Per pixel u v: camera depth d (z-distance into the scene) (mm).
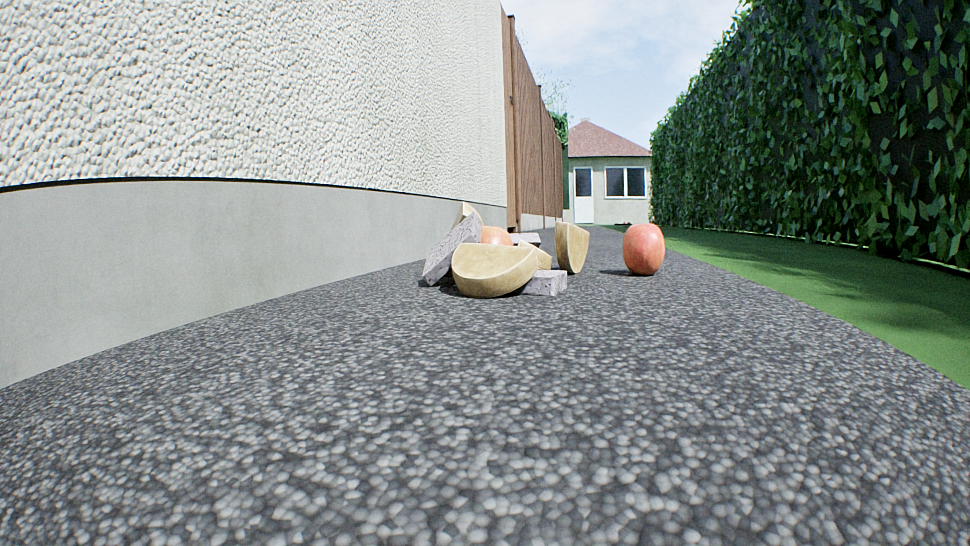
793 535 81
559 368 251
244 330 372
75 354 233
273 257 582
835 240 2327
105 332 279
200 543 91
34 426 105
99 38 224
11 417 97
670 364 238
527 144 4383
